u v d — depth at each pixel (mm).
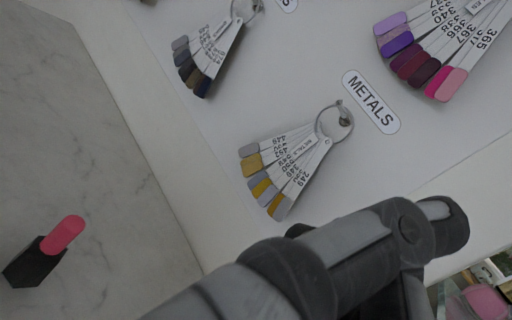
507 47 295
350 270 65
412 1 332
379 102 342
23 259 282
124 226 413
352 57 357
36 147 396
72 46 578
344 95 359
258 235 425
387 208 78
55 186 380
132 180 474
